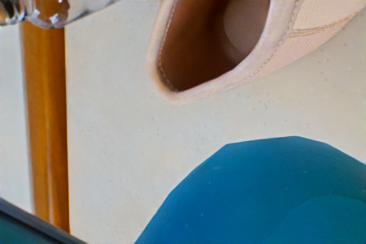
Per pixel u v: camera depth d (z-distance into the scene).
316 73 0.356
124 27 0.431
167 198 0.058
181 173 0.462
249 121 0.401
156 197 0.491
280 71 0.370
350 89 0.348
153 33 0.312
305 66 0.359
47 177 0.550
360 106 0.348
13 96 0.524
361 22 0.326
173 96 0.328
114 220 0.539
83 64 0.474
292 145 0.057
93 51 0.461
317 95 0.362
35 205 0.581
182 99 0.322
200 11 0.350
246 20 0.348
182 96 0.321
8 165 0.579
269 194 0.051
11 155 0.568
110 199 0.529
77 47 0.470
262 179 0.052
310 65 0.356
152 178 0.484
